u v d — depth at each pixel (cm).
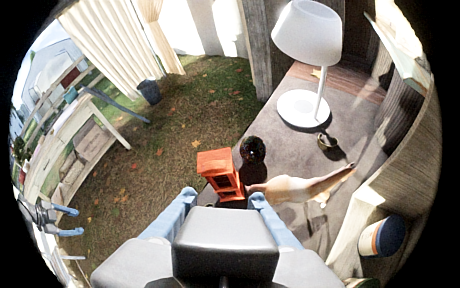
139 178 138.0
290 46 32.6
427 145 10.6
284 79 68.2
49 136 94.7
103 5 114.4
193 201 17.7
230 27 195.6
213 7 179.6
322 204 34.2
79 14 94.5
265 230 5.1
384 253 14.8
